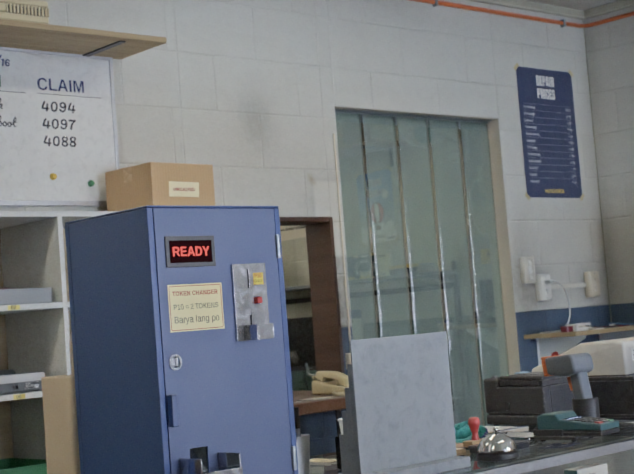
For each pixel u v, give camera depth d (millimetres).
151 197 3990
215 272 2116
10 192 3979
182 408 2042
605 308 6060
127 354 2080
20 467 3548
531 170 5782
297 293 7746
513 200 5677
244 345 2141
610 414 3172
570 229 5938
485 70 5638
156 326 2025
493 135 5688
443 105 5424
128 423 2079
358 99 5082
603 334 5985
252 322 2152
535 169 5803
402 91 5260
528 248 5713
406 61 5296
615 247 6058
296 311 7754
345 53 5059
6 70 4014
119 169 4104
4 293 3572
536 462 2515
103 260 2129
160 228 2050
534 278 5670
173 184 4051
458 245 6787
